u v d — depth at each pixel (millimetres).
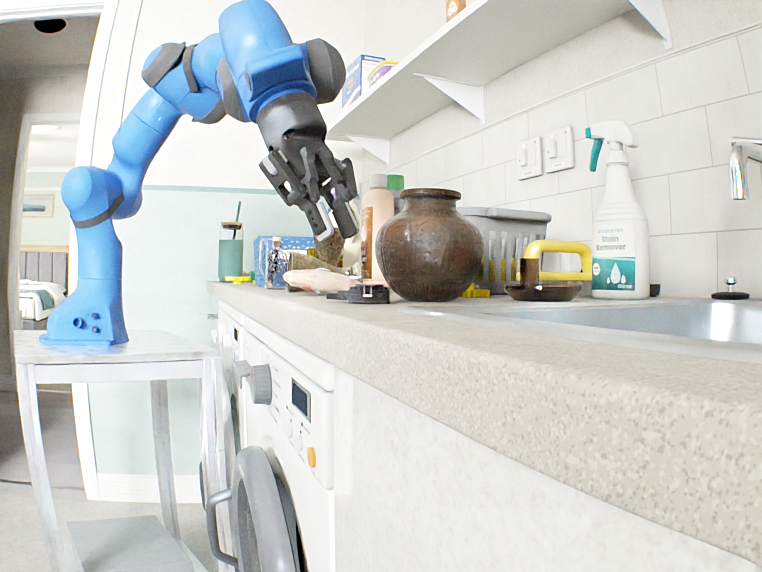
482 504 239
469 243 608
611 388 144
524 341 246
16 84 3344
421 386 261
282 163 569
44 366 857
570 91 1027
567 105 1041
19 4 1708
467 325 330
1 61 3081
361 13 2278
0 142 3313
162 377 1010
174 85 989
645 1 755
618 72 890
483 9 934
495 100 1317
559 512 186
